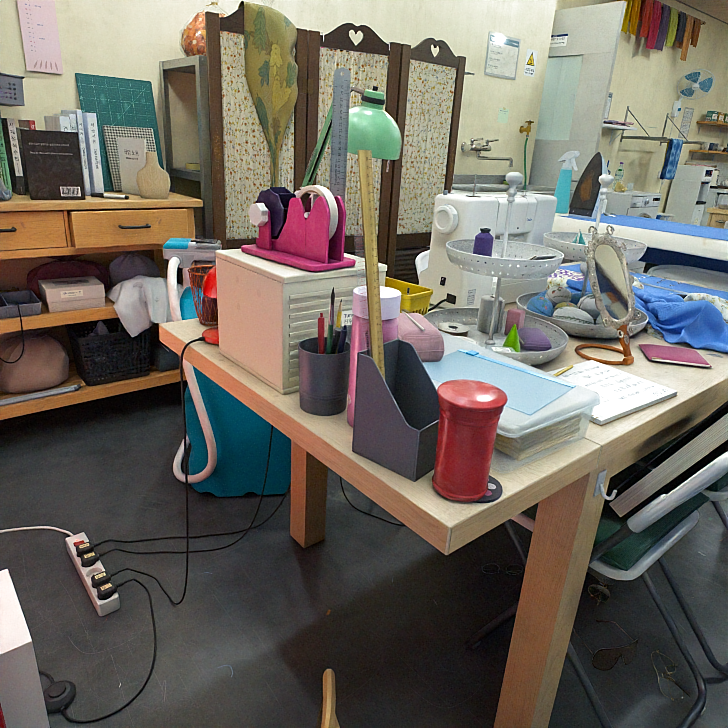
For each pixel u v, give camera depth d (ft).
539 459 2.659
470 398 2.152
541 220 5.259
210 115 6.805
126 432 7.535
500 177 13.180
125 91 7.694
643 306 5.055
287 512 6.122
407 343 2.623
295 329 3.075
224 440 6.026
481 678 4.336
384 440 2.471
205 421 5.708
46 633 4.492
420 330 3.003
